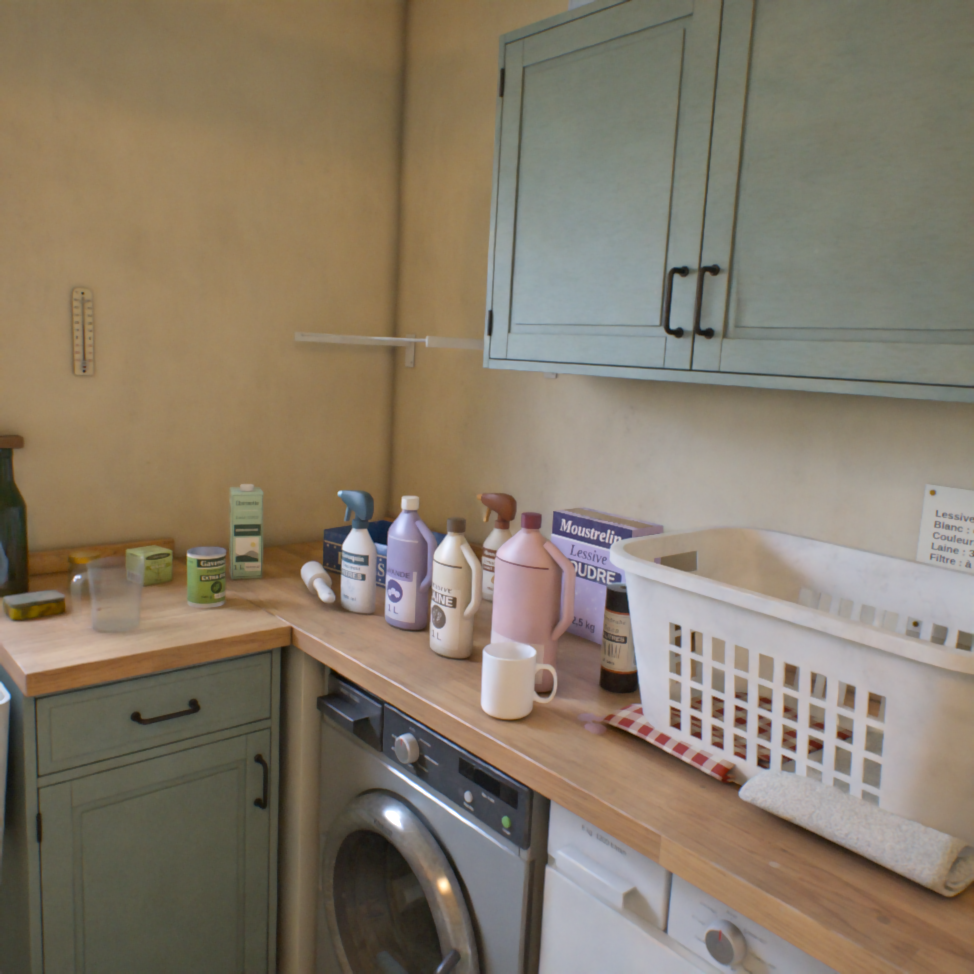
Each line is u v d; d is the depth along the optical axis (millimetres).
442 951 1362
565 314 1531
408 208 2369
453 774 1384
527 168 1581
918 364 1073
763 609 1007
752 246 1241
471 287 2185
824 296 1163
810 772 1116
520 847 1270
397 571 1658
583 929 1213
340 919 1634
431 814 1445
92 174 1883
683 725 1167
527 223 1590
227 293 2119
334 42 2204
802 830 1018
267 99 2112
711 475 1671
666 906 1095
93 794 1498
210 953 1698
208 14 1992
